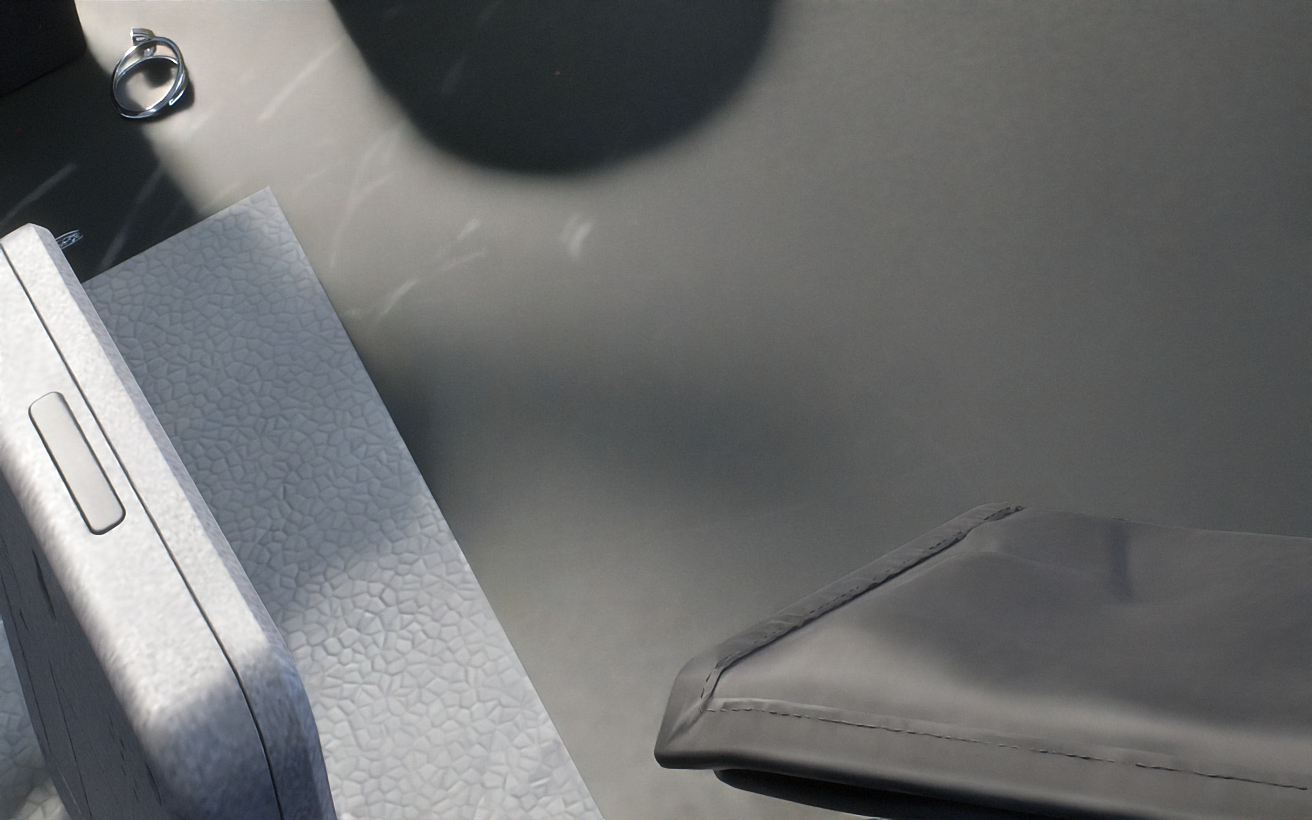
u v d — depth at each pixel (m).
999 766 0.545
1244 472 0.684
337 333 0.747
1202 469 0.686
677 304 0.744
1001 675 0.559
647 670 0.674
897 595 0.588
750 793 0.649
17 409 0.580
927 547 0.644
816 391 0.719
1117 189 0.746
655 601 0.686
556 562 0.698
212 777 0.527
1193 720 0.532
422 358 0.745
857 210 0.755
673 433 0.717
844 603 0.616
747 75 0.792
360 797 0.656
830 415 0.713
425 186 0.784
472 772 0.656
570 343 0.741
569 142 0.786
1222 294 0.719
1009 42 0.785
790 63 0.792
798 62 0.792
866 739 0.561
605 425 0.722
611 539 0.699
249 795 0.531
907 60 0.786
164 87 0.825
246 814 0.533
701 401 0.722
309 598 0.694
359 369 0.738
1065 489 0.688
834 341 0.728
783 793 0.578
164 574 0.548
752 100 0.786
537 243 0.765
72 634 0.562
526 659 0.681
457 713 0.667
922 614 0.580
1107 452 0.693
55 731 0.634
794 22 0.802
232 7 0.842
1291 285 0.717
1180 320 0.715
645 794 0.653
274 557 0.704
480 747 0.660
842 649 0.575
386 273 0.766
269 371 0.742
